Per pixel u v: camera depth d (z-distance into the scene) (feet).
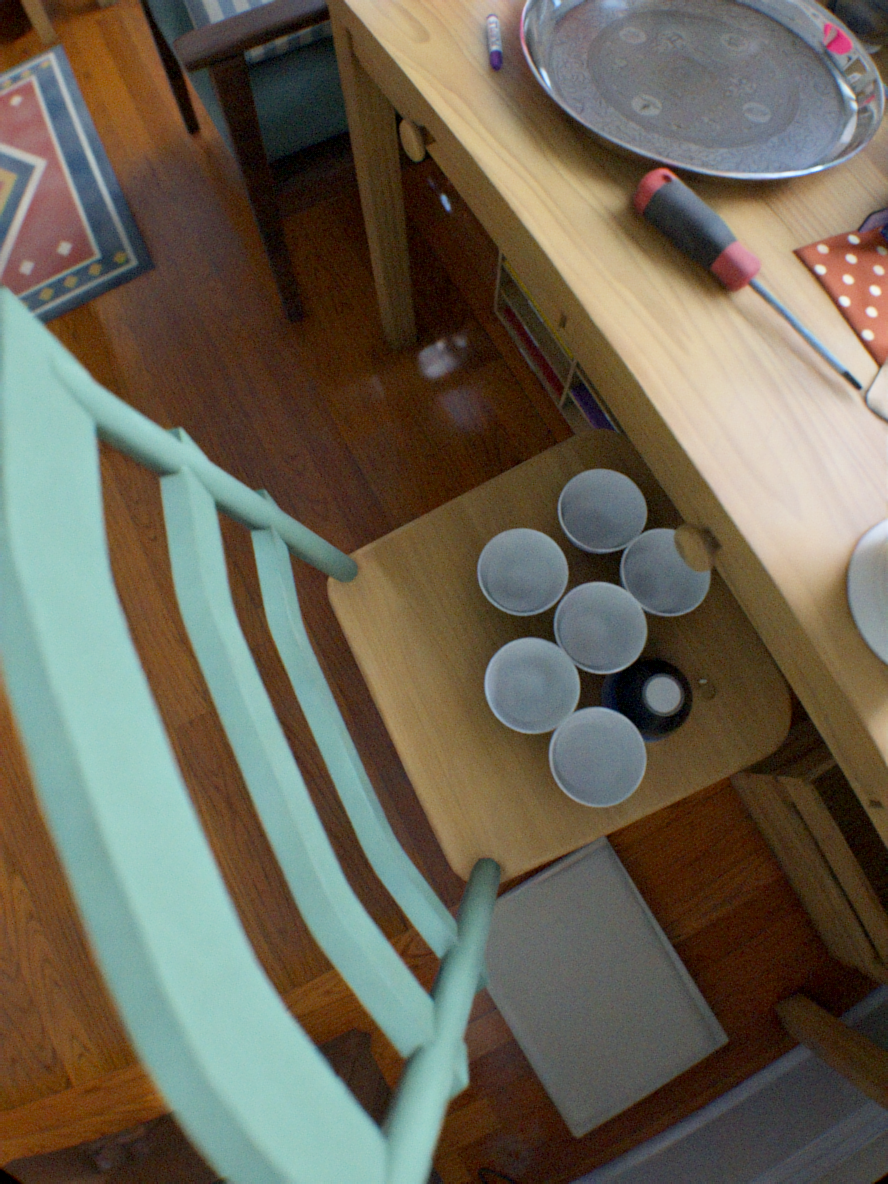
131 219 4.462
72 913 3.258
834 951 3.074
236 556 3.783
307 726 3.520
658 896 3.263
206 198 4.514
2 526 0.697
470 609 2.182
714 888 3.267
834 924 2.935
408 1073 0.881
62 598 0.751
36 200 4.551
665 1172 2.680
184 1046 0.556
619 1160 2.883
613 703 2.004
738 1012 3.094
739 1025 3.075
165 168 4.615
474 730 2.076
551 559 2.089
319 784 3.438
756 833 3.337
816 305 1.390
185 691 3.577
